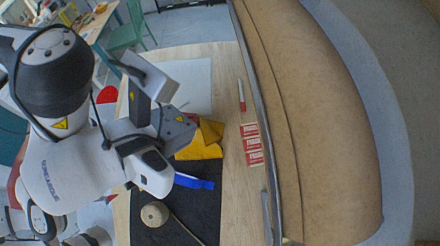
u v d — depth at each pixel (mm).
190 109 536
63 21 1306
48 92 71
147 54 641
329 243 92
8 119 787
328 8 196
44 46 60
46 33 63
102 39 2025
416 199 52
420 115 66
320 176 124
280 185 175
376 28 110
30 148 86
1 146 590
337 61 140
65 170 98
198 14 2094
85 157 121
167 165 169
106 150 138
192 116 313
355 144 107
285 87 177
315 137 136
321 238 102
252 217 406
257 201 424
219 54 627
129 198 425
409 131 85
